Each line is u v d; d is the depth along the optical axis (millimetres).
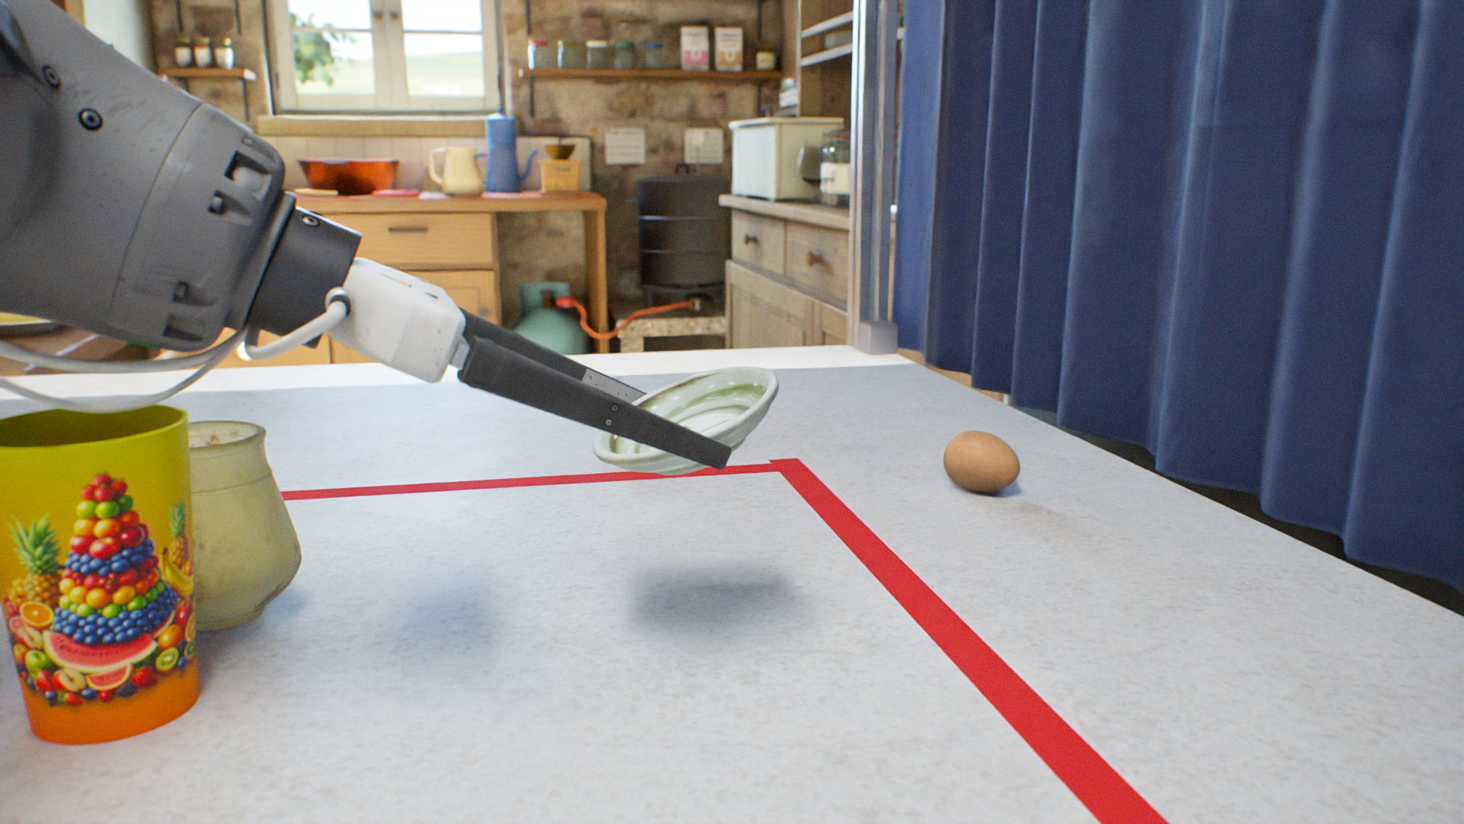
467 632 564
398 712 483
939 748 454
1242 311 779
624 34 4301
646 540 700
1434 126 599
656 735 464
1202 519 741
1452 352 611
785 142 2717
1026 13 1046
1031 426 996
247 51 4034
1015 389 1076
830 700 494
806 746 455
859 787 426
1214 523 732
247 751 451
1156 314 893
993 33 1131
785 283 2742
